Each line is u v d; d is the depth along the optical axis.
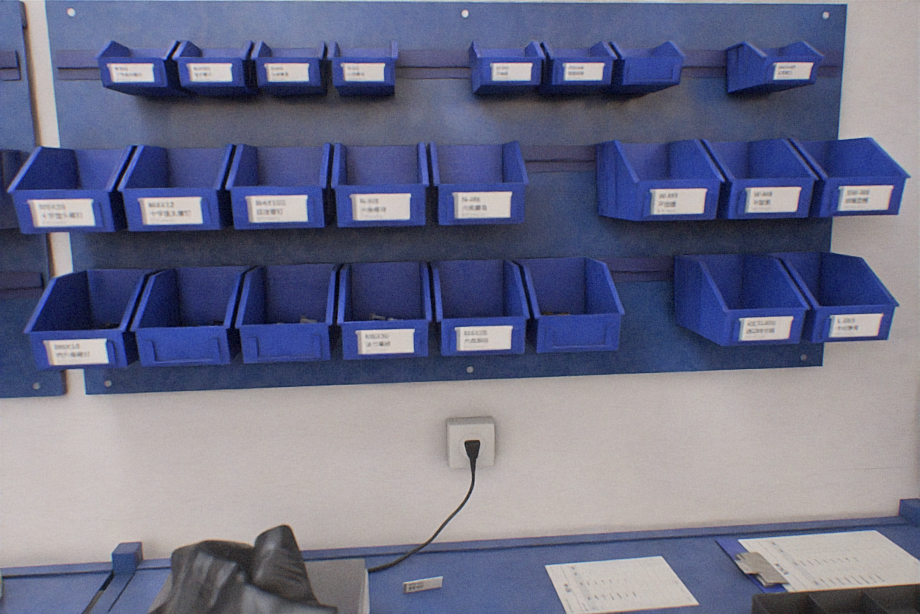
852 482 1.457
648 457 1.408
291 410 1.331
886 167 1.149
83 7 1.170
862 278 1.217
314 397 1.330
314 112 1.228
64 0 1.165
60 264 1.252
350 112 1.233
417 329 1.083
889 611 1.100
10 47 1.170
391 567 1.257
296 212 1.042
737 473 1.431
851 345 1.408
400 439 1.358
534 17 1.234
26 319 1.241
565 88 1.180
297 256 1.264
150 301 1.105
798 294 1.152
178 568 0.984
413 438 1.360
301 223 1.046
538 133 1.267
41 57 1.196
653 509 1.427
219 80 1.081
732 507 1.442
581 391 1.374
